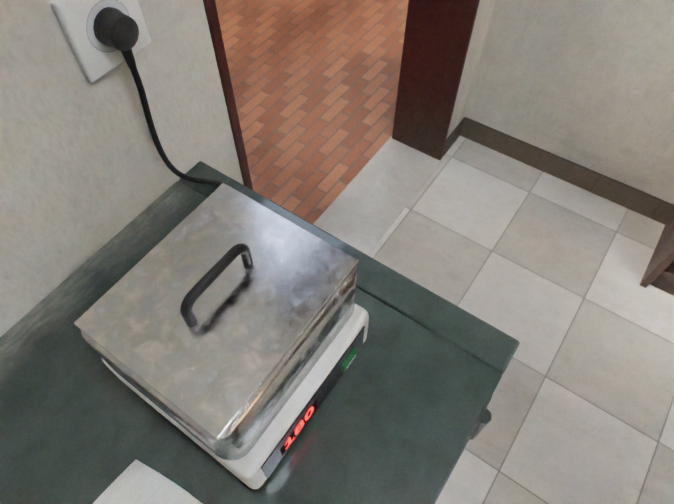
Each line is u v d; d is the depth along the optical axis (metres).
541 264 1.637
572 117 1.643
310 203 1.805
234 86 2.174
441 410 0.521
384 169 1.882
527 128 1.772
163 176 0.686
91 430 0.520
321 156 1.931
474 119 1.881
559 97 1.622
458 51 1.531
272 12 2.474
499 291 1.587
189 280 0.436
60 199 0.564
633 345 1.476
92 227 0.624
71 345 0.573
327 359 0.480
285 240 0.456
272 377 0.393
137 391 0.482
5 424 0.526
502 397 1.403
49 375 0.554
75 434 0.518
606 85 1.508
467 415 0.517
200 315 0.417
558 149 1.756
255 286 0.431
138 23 0.528
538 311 1.545
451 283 1.608
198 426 0.373
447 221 1.743
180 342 0.404
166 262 0.447
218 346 0.402
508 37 1.586
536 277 1.611
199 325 0.412
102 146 0.577
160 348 0.402
